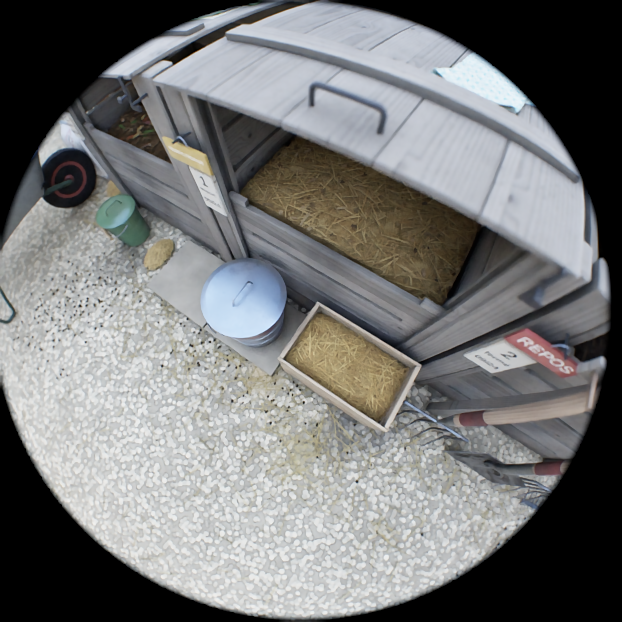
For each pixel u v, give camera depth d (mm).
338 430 1069
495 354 577
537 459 1003
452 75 423
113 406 1109
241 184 873
